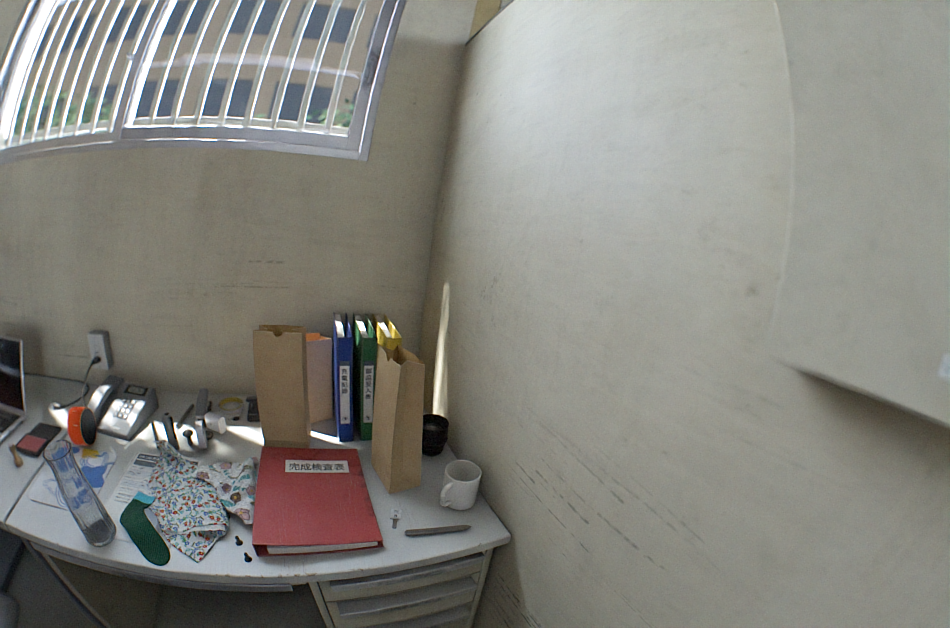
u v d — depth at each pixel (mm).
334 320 887
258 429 754
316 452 700
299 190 856
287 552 423
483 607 687
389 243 1026
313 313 962
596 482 423
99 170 496
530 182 602
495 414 683
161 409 660
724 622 201
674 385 336
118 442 459
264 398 666
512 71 669
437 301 1014
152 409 622
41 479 197
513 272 645
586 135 469
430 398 1048
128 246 615
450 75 965
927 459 84
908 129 78
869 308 123
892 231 105
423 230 1068
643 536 337
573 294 495
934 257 77
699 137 303
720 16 240
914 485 88
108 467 372
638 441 371
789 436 211
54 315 472
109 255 581
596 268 455
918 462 91
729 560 229
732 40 237
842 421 168
